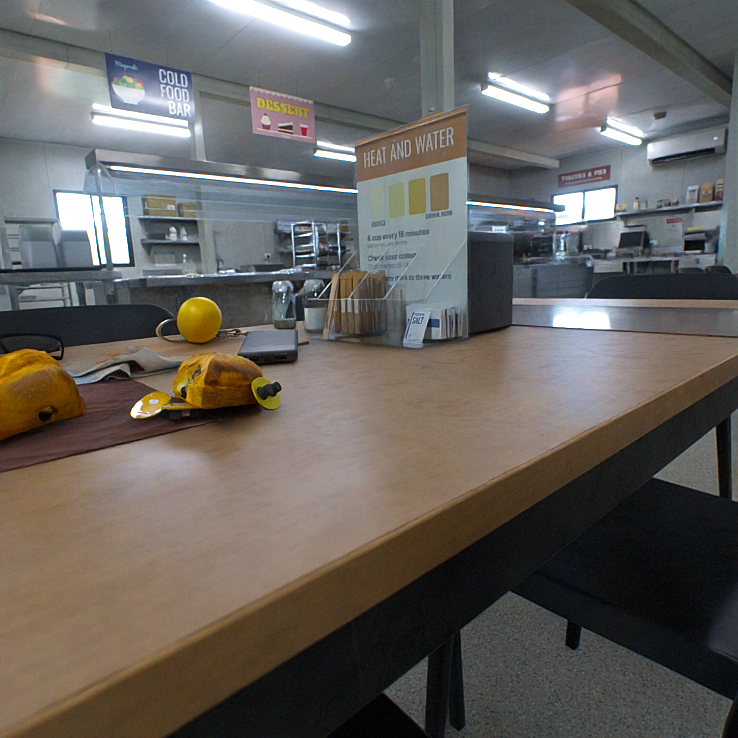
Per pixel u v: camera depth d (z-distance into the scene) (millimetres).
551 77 4900
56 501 219
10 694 115
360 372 481
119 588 154
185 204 7308
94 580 159
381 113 5778
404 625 204
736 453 2119
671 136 7339
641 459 368
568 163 8562
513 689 979
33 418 305
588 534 699
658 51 4078
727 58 4612
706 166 7072
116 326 931
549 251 8982
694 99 5749
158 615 141
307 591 156
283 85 4810
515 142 7373
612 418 304
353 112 5652
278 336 628
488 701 954
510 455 250
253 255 8393
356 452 264
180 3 3316
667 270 7657
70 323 891
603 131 6701
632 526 716
